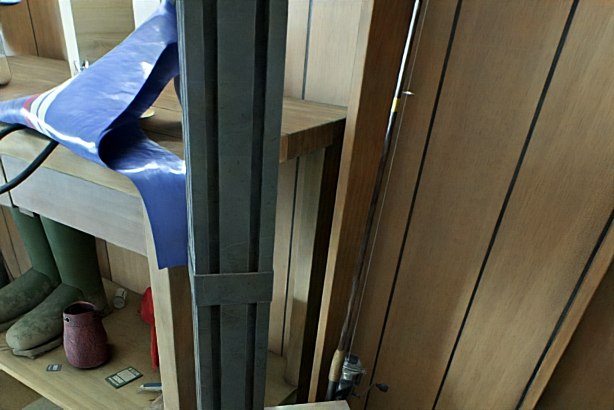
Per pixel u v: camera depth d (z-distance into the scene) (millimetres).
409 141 847
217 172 335
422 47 769
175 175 537
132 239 661
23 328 1196
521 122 741
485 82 743
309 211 920
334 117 795
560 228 779
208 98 307
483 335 940
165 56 596
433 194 867
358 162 794
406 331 1035
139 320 1377
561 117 711
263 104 314
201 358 419
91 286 1295
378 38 692
